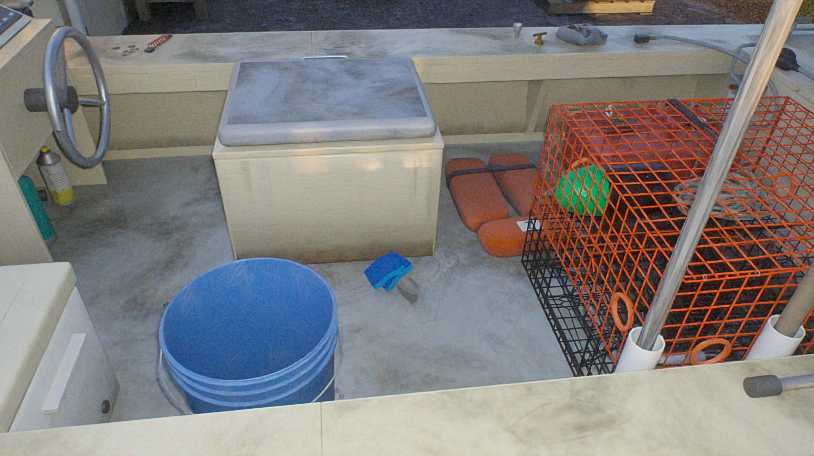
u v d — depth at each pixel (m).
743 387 0.872
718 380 0.885
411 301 1.550
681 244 0.783
